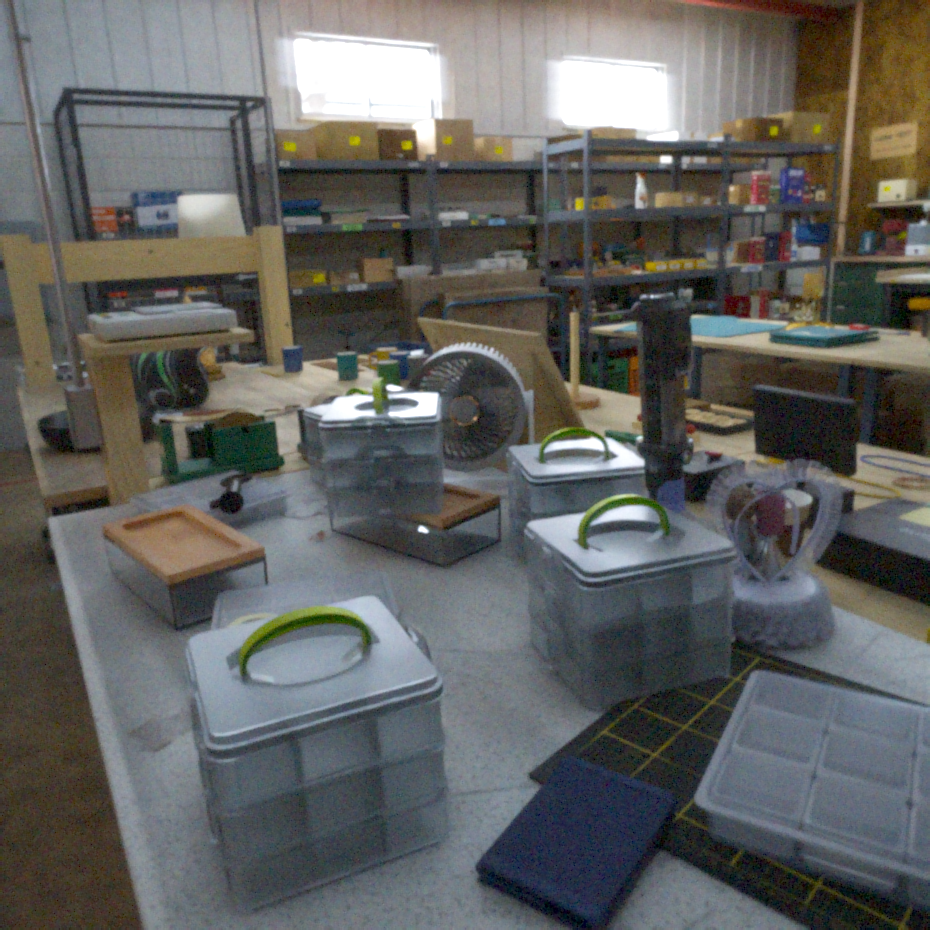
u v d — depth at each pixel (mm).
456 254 6625
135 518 1079
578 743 671
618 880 509
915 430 3411
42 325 2792
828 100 7900
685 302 7511
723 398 4304
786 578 865
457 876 542
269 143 3086
